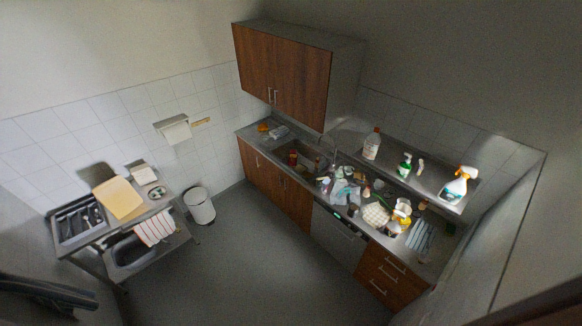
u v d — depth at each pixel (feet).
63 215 5.889
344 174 6.951
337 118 6.011
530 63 3.462
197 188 8.470
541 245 2.040
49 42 4.408
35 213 5.559
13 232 4.450
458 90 4.317
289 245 8.363
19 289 3.375
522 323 1.522
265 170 8.358
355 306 6.894
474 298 2.499
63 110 5.043
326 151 7.772
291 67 5.538
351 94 5.868
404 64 4.810
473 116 4.337
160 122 6.513
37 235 5.109
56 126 5.101
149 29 5.365
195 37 6.129
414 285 5.144
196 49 6.301
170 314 6.718
